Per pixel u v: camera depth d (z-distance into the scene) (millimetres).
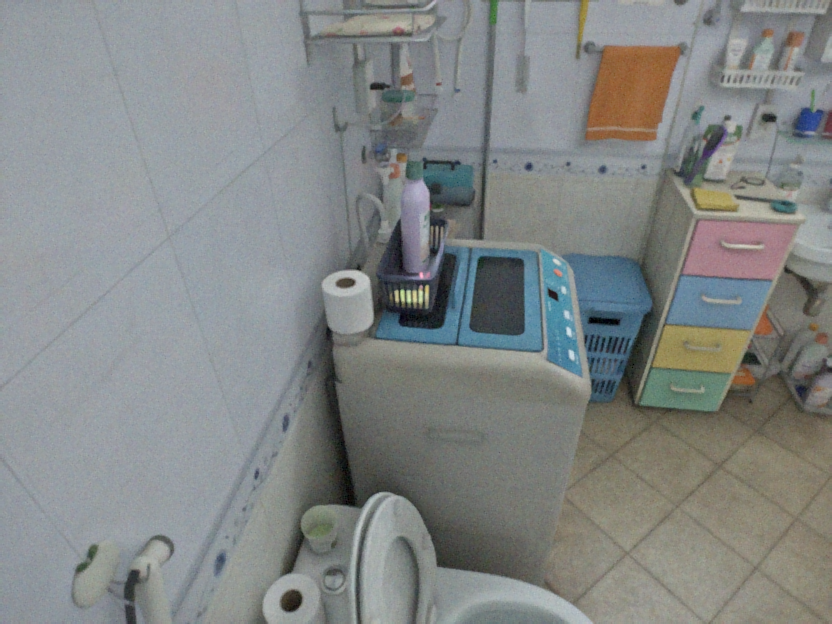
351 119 1355
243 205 816
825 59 1653
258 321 900
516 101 2027
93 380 526
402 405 1185
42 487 470
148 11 562
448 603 1276
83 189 494
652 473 2032
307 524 1142
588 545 1801
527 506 1332
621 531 1838
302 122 1028
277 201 941
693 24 1770
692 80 1878
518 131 2094
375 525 965
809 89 1827
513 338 1134
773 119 1822
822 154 1947
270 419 981
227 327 795
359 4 1344
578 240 2332
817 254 1771
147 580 563
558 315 1235
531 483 1276
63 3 451
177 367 672
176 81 623
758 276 1830
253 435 912
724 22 1754
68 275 484
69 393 495
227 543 841
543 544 1428
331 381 1353
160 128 601
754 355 2248
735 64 1754
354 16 1276
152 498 636
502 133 2109
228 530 842
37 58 430
